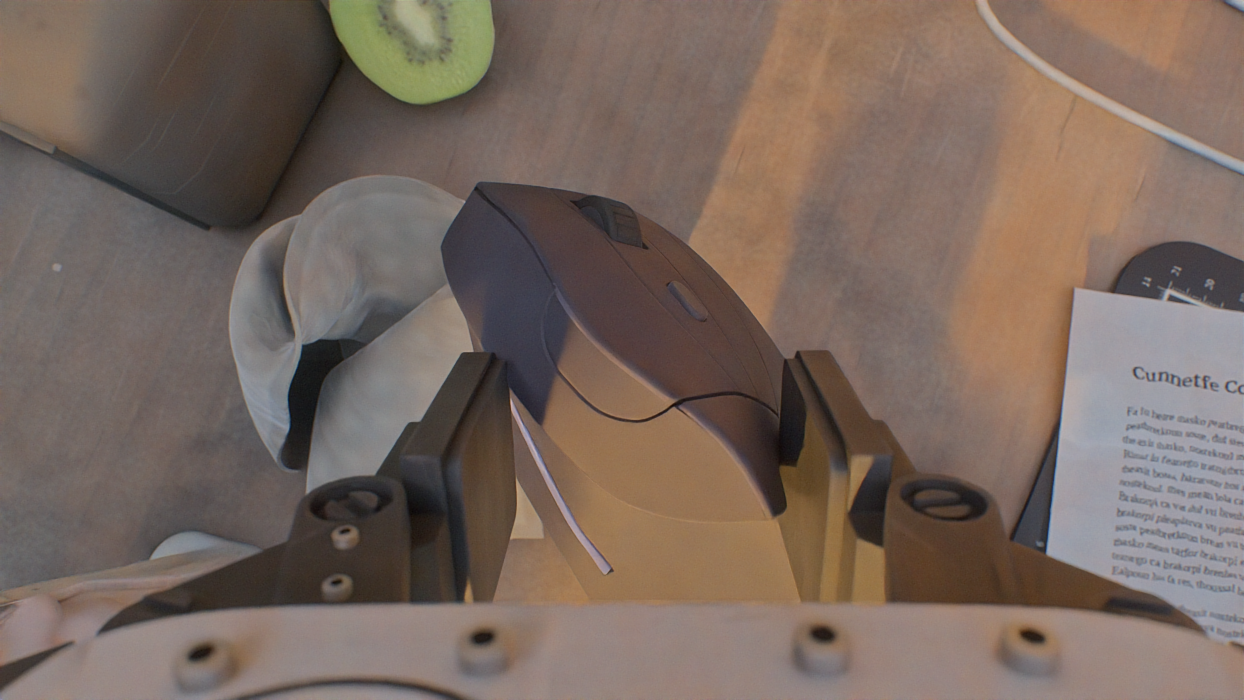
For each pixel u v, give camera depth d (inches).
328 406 10.31
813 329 11.82
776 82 12.24
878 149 12.07
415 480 3.95
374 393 9.98
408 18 11.13
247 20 9.78
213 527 11.86
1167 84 12.00
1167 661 2.30
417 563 3.77
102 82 8.42
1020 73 12.11
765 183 12.08
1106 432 11.37
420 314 9.69
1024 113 12.04
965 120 12.07
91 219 12.44
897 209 11.96
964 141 12.03
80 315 12.28
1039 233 11.84
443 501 3.99
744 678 2.18
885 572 3.41
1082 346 11.48
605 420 4.85
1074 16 12.17
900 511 3.58
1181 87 11.99
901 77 12.17
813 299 11.87
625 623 2.47
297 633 2.45
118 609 8.61
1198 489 11.24
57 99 8.32
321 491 3.80
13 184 12.55
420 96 11.53
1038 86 12.08
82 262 12.37
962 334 11.73
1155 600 3.20
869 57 12.23
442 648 2.35
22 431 12.13
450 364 9.81
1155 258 11.63
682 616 2.51
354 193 9.97
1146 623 2.49
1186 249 11.62
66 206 12.48
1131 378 11.44
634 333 4.91
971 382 11.66
